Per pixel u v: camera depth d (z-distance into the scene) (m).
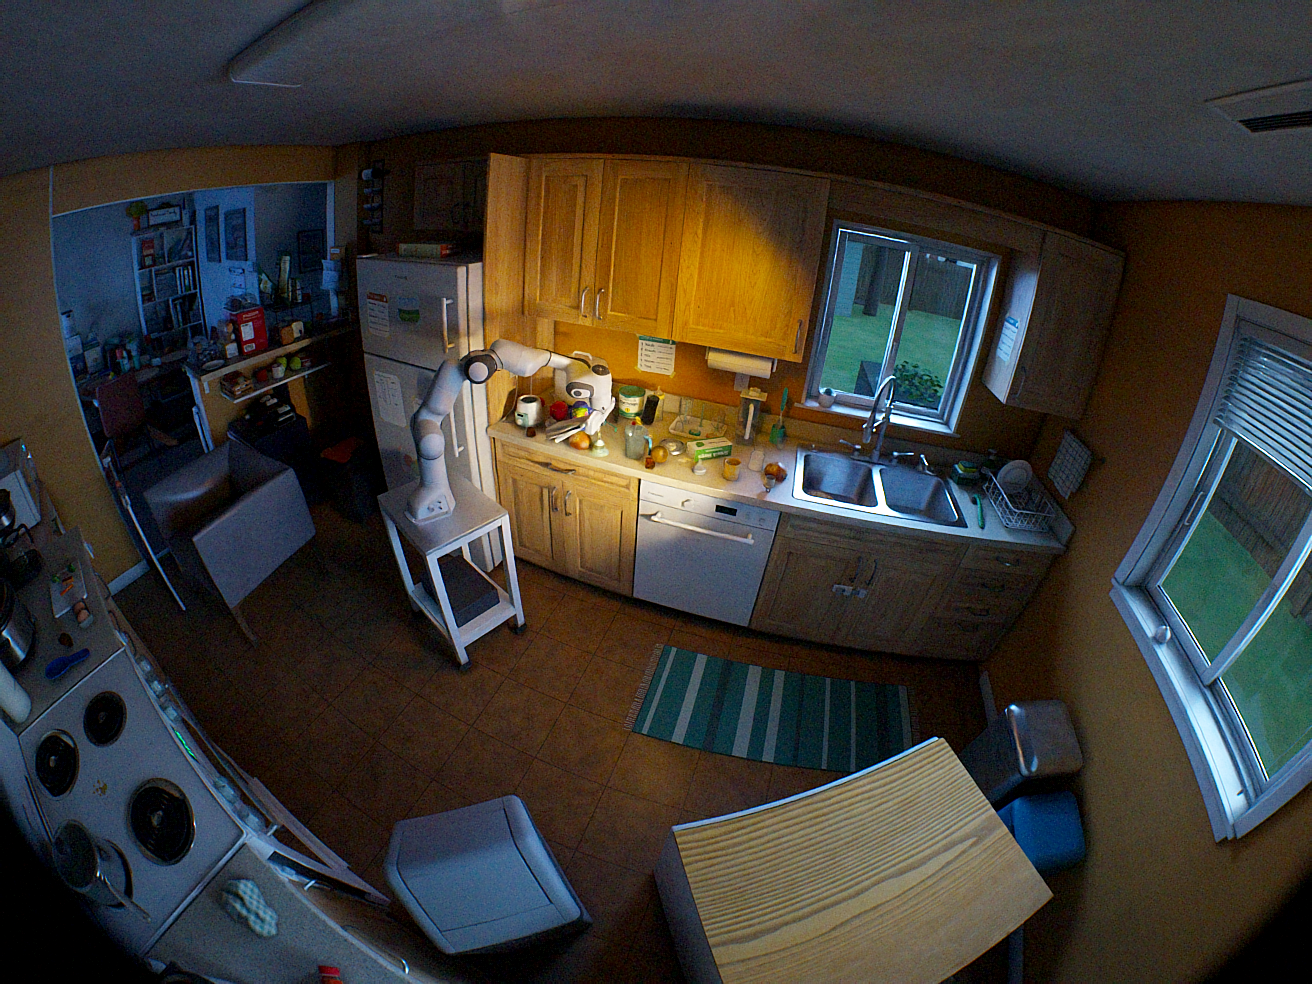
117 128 0.638
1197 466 0.827
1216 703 0.432
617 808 1.178
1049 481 1.721
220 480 1.582
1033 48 0.564
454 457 1.995
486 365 1.486
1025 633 1.518
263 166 1.907
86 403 1.496
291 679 1.269
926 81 0.939
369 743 1.160
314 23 0.550
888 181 1.800
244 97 0.954
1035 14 0.452
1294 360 0.446
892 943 0.346
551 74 1.317
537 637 1.928
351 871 0.623
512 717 1.487
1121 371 1.300
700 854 0.607
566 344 2.496
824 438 2.241
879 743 1.461
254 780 0.664
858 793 0.739
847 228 2.009
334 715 1.210
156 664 0.807
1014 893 0.366
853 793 0.741
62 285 1.529
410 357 1.883
